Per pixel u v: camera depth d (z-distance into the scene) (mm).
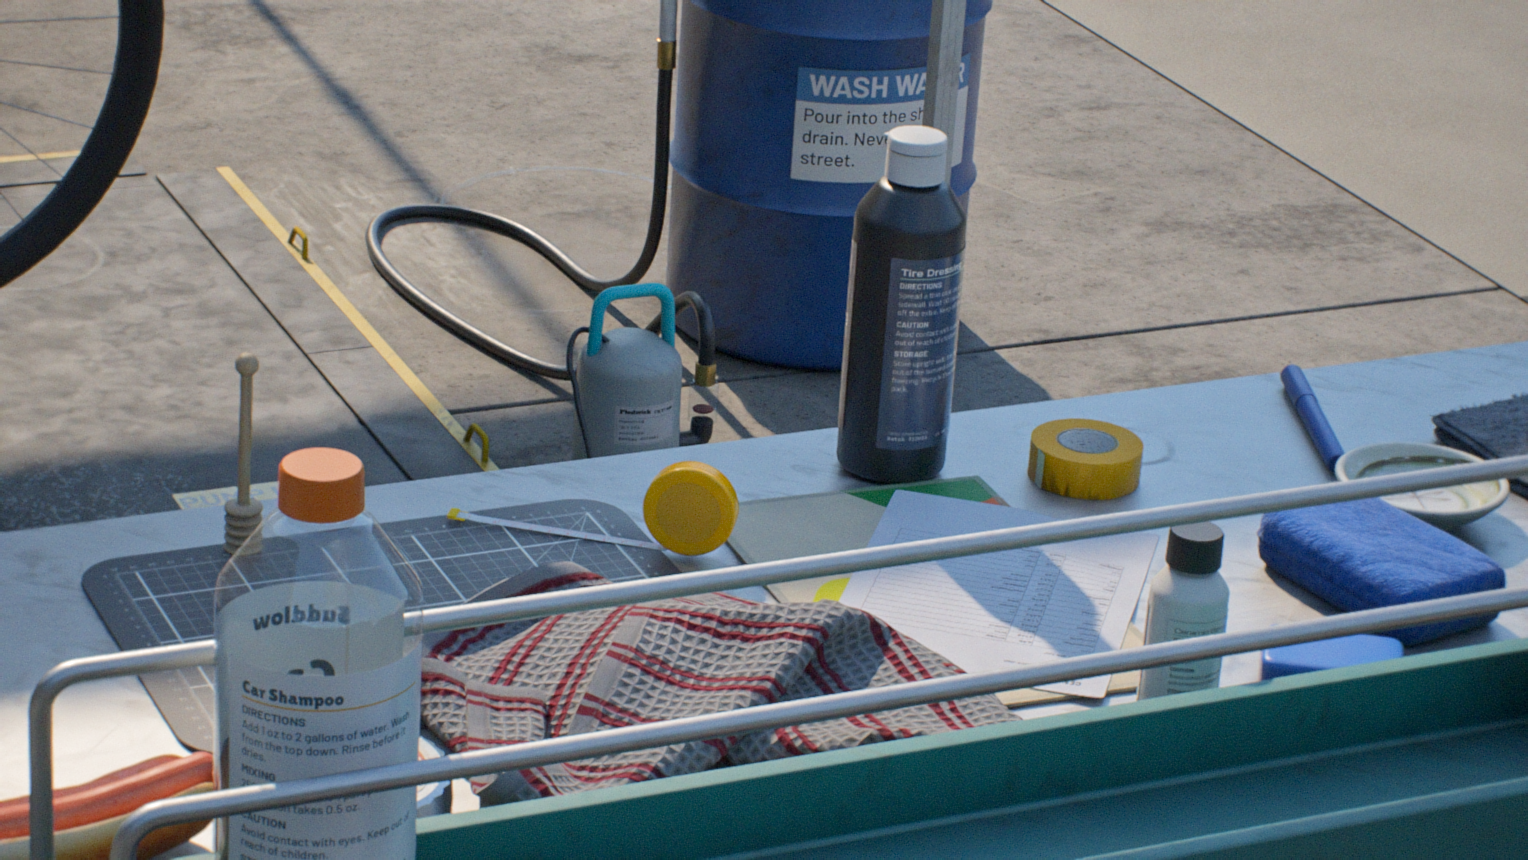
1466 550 1988
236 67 5493
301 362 4498
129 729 1790
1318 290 4945
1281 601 2000
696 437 4220
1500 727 1805
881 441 2089
